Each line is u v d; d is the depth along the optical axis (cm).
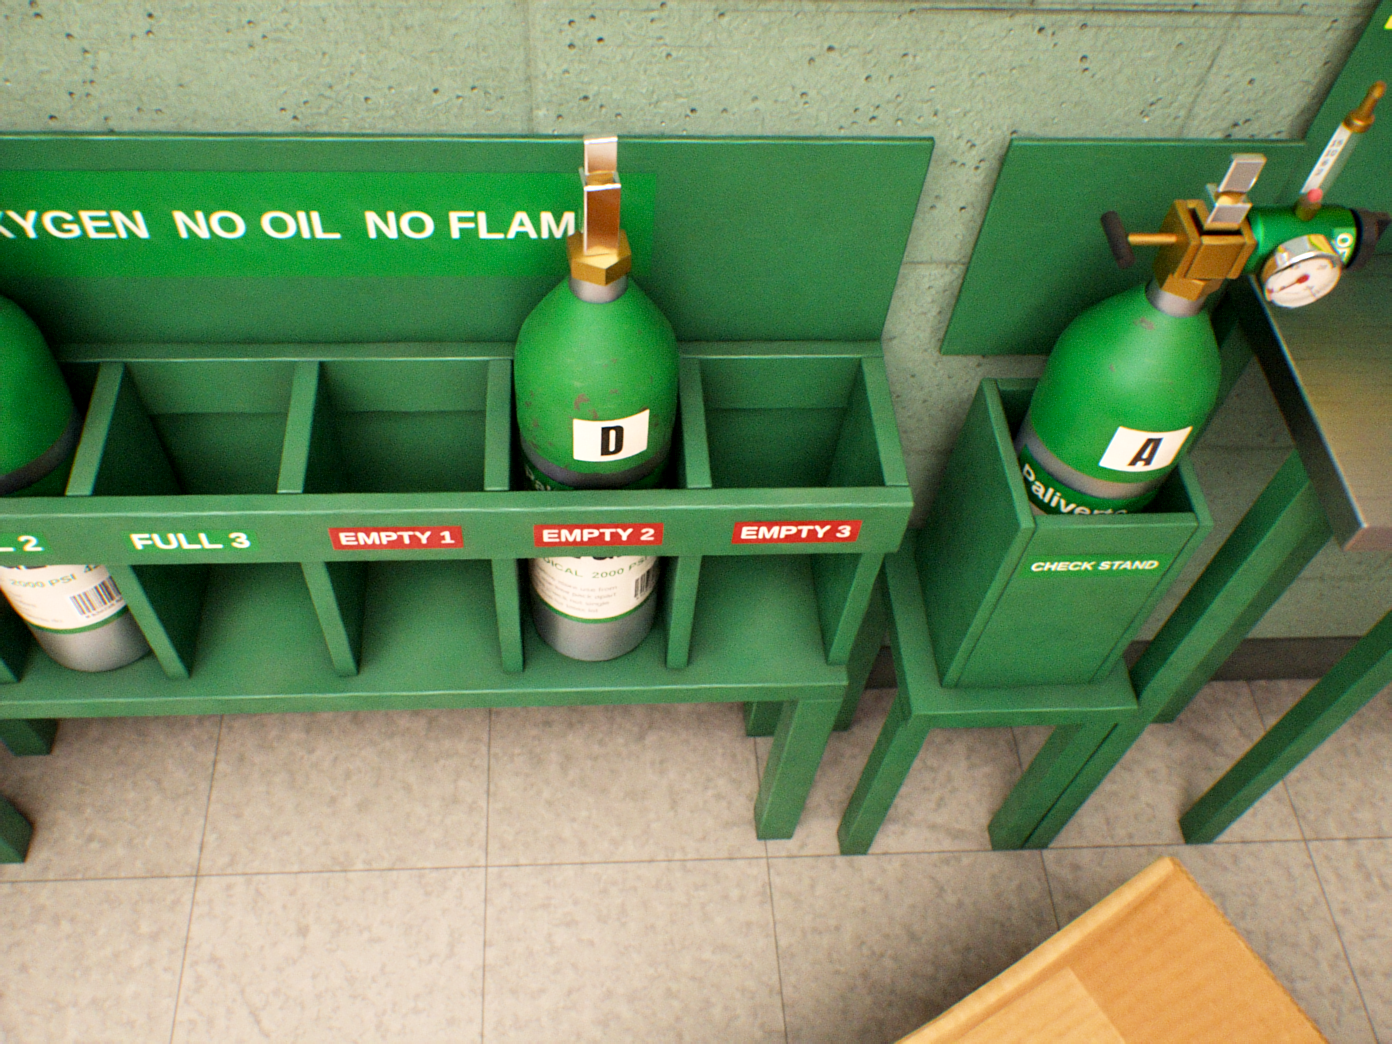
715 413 101.9
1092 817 141.0
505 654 104.6
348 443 102.7
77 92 77.9
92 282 87.0
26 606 96.6
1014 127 83.7
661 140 79.7
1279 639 143.9
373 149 79.1
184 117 79.8
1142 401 81.7
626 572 97.2
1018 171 83.1
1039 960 101.1
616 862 135.5
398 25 75.3
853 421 97.1
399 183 81.3
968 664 105.0
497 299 90.3
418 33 75.8
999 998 99.4
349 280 88.0
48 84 77.4
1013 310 93.8
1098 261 90.2
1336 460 80.3
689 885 134.5
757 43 77.5
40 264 85.4
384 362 92.5
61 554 86.5
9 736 135.2
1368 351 86.0
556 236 85.6
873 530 89.1
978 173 86.7
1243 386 106.9
